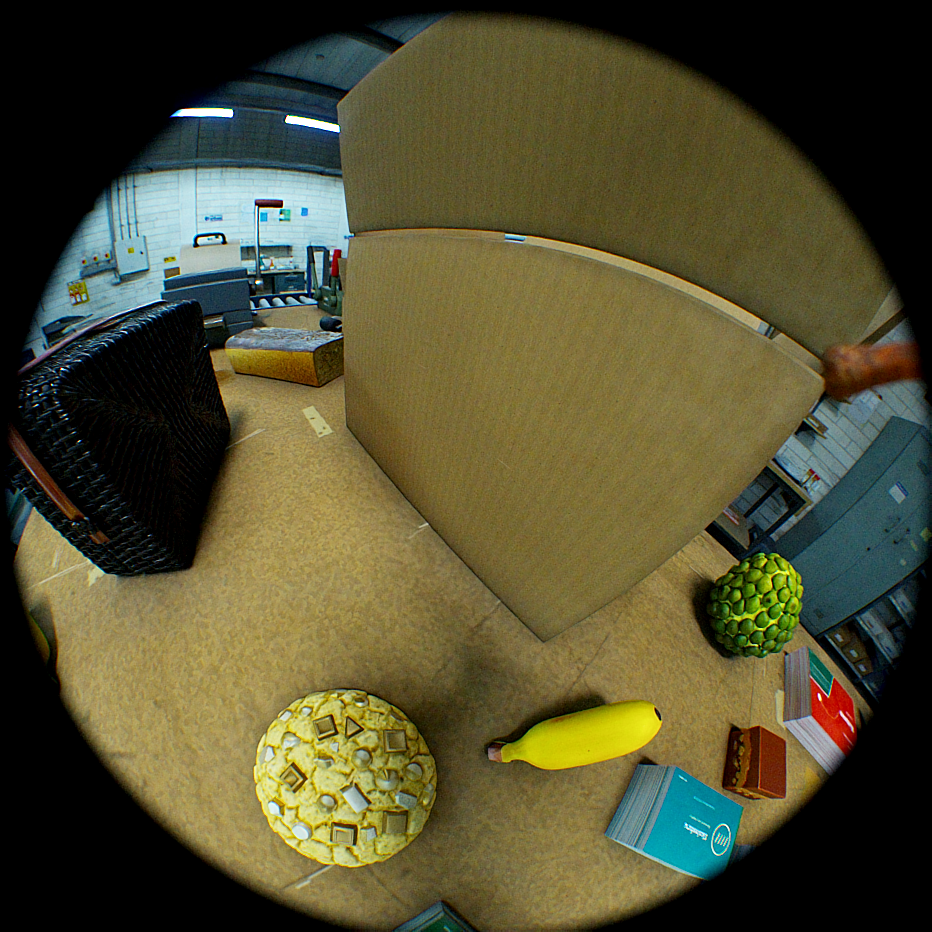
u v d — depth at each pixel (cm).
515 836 7.4
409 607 17.4
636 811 7.4
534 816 8.4
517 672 15.4
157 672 8.0
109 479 6.9
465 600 18.8
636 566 10.2
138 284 167.7
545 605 15.6
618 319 7.5
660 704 14.2
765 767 6.8
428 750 10.3
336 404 34.2
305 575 16.8
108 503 7.2
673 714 13.5
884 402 64.7
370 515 22.4
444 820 7.8
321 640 14.0
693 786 7.2
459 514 18.8
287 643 13.1
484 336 11.8
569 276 8.0
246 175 178.6
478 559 19.2
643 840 5.3
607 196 5.4
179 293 29.6
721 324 5.3
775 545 160.9
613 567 11.1
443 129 6.6
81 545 6.9
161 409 11.7
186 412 15.0
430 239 11.6
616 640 18.3
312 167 216.8
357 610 16.2
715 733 11.8
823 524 109.8
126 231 109.4
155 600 10.8
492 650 16.3
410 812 7.1
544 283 8.7
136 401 9.1
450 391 14.9
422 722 12.0
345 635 14.7
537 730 11.3
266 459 23.7
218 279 35.9
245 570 15.4
